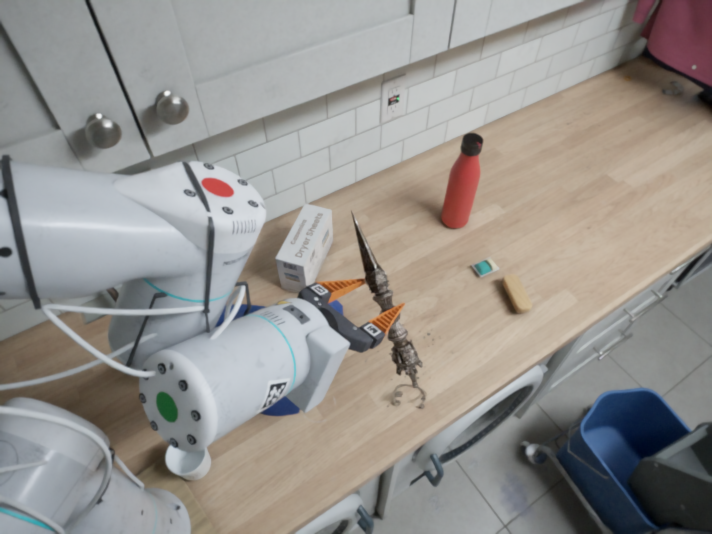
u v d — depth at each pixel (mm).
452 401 987
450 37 730
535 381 1393
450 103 1347
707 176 1388
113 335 500
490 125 1509
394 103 1215
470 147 1060
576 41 1478
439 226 1262
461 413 974
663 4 1396
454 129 1438
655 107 1576
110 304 1165
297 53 604
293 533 869
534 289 1150
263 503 871
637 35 1650
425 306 1119
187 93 560
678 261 1206
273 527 848
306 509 866
